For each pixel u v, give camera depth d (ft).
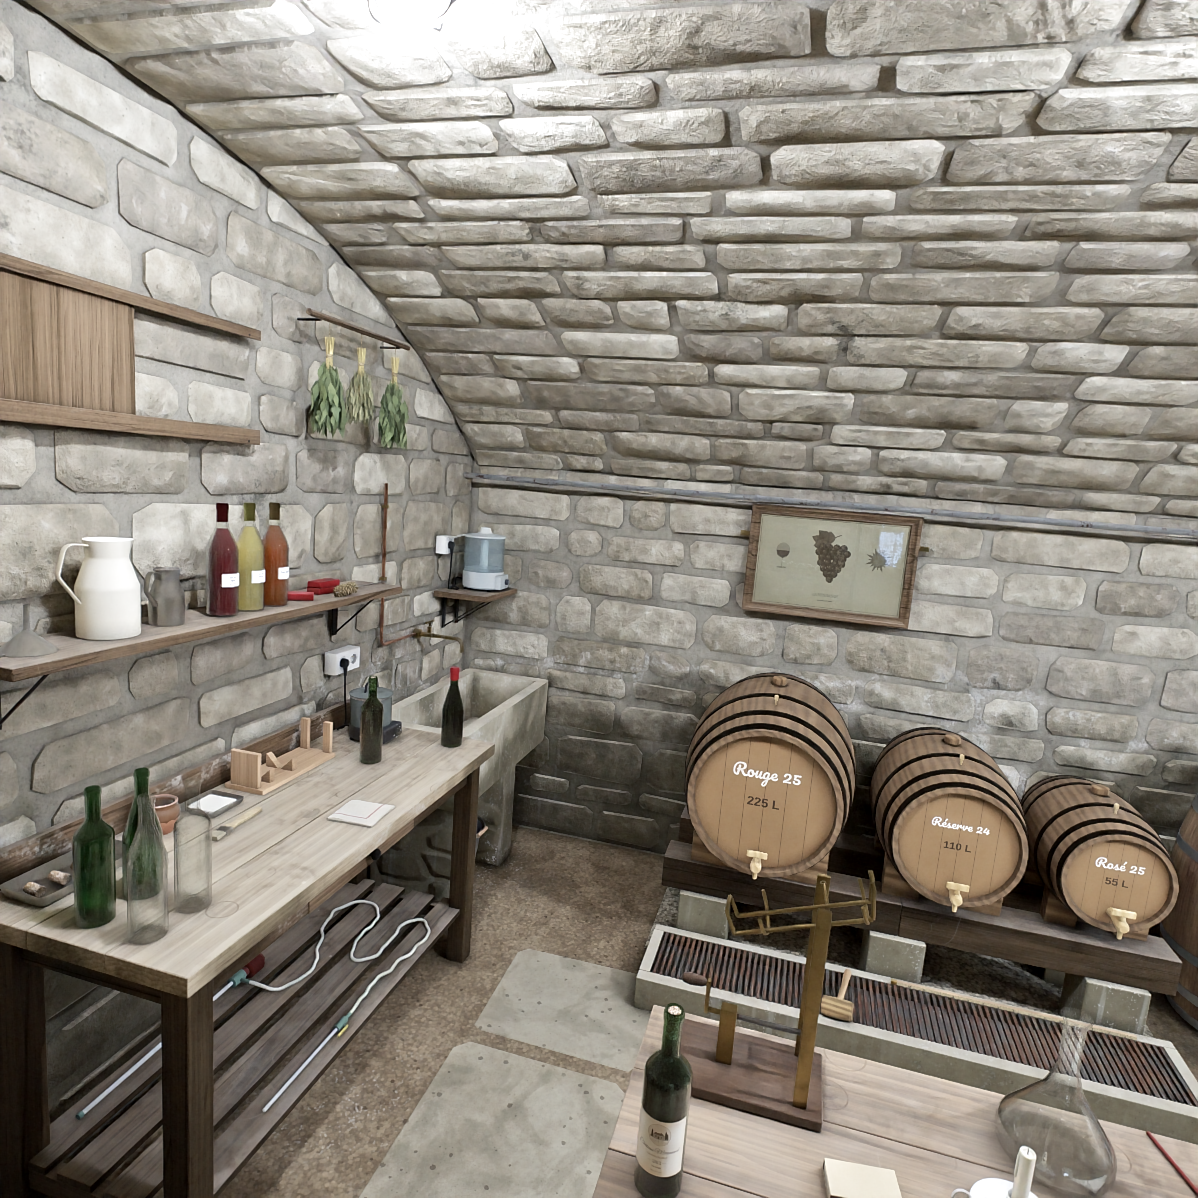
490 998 8.925
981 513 10.391
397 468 10.407
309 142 6.630
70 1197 5.627
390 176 7.015
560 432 11.498
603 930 10.459
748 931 4.376
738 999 8.650
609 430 11.269
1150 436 9.074
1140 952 8.598
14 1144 5.648
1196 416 8.589
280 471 8.167
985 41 4.618
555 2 4.680
